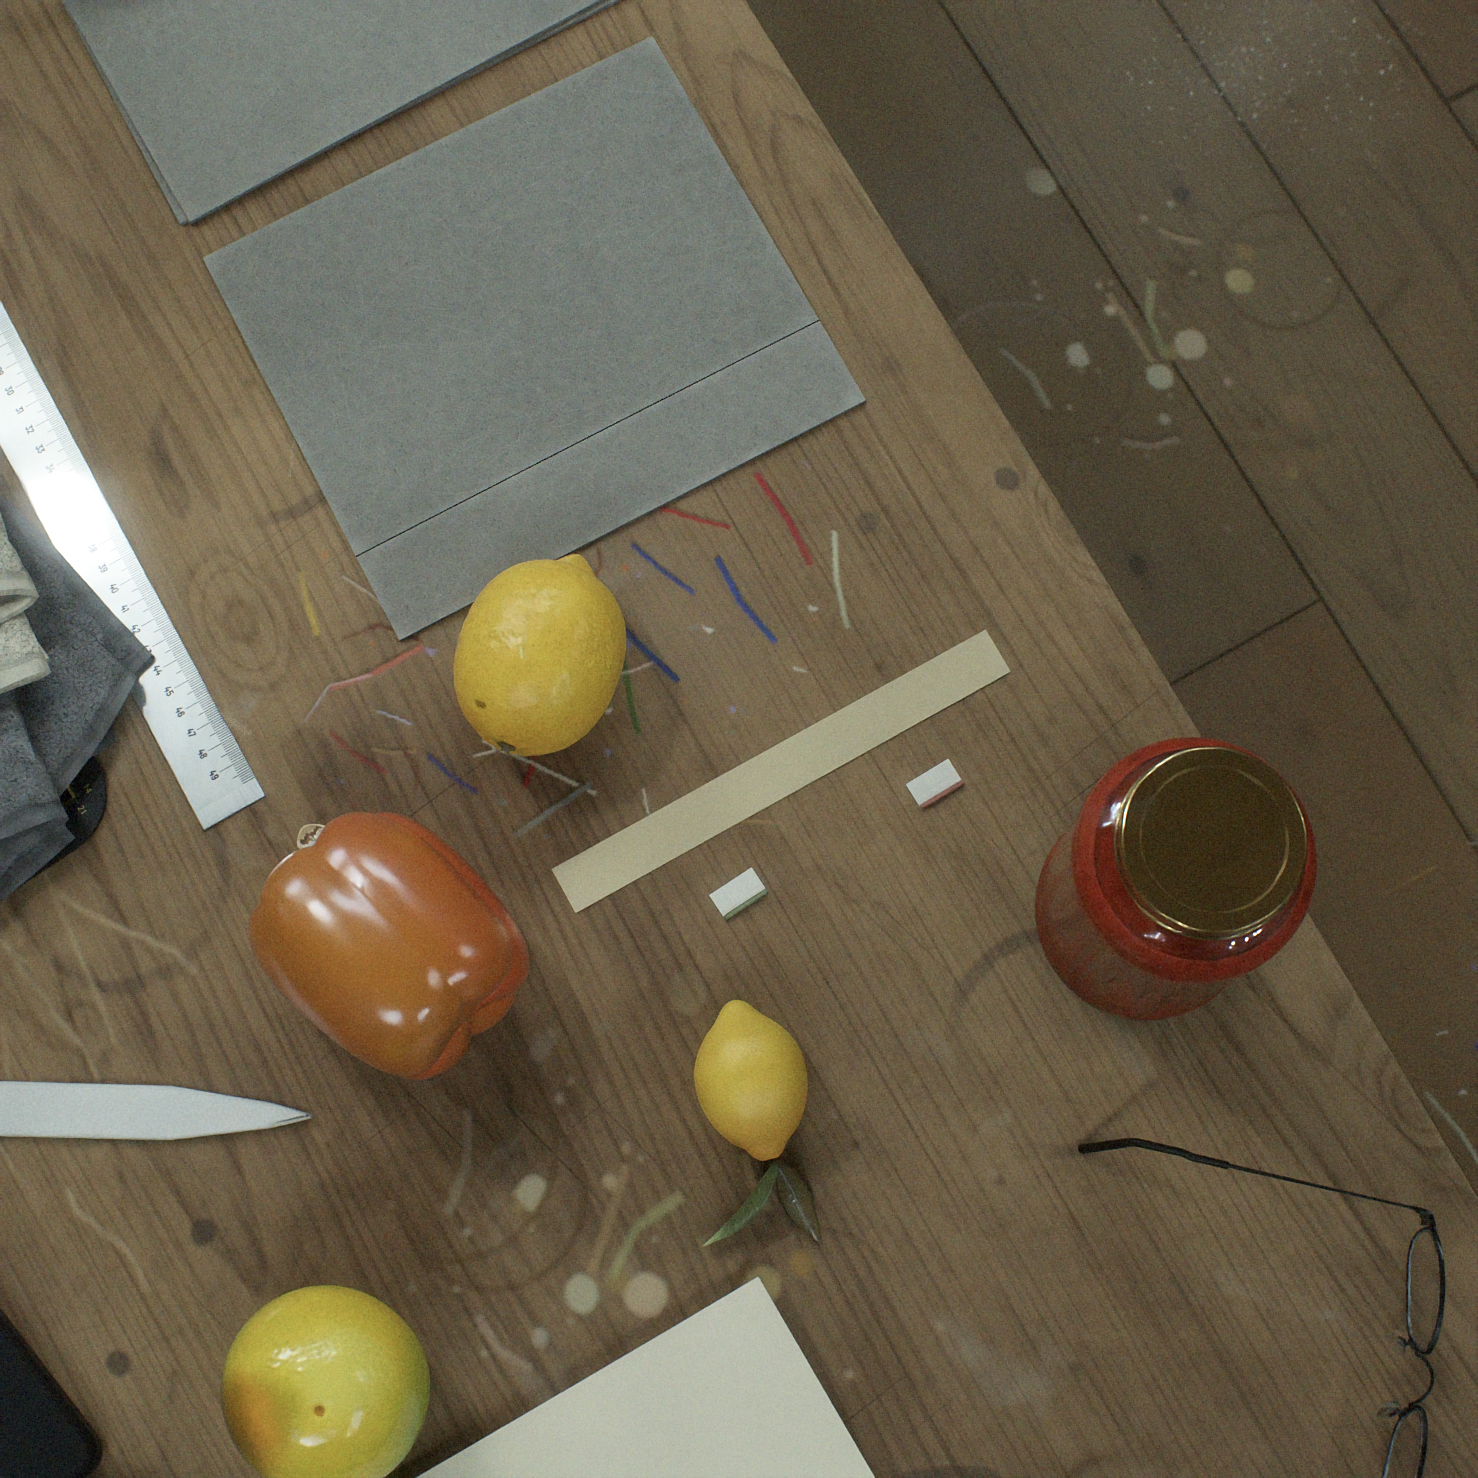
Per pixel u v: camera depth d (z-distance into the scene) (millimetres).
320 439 1061
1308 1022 1009
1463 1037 1887
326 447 1060
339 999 929
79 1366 978
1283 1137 999
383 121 1096
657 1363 968
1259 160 2046
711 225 1083
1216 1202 994
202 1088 1003
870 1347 981
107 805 1028
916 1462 971
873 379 1070
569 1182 995
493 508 1054
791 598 1048
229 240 1084
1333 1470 970
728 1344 969
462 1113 1001
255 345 1070
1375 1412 975
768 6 2076
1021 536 1054
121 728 1036
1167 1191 995
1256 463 1988
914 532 1055
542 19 1102
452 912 942
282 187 1089
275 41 1100
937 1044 1007
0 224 1086
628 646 1044
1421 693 1947
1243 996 1012
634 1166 996
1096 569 1052
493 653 979
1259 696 1946
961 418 1066
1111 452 1990
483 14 1103
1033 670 1042
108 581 1048
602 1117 1001
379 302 1075
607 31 1106
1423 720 1942
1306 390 2002
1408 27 2075
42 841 1013
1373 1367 979
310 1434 891
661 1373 967
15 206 1088
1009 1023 1009
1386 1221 992
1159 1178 996
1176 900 858
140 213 1087
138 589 1048
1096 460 1988
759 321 1073
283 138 1089
